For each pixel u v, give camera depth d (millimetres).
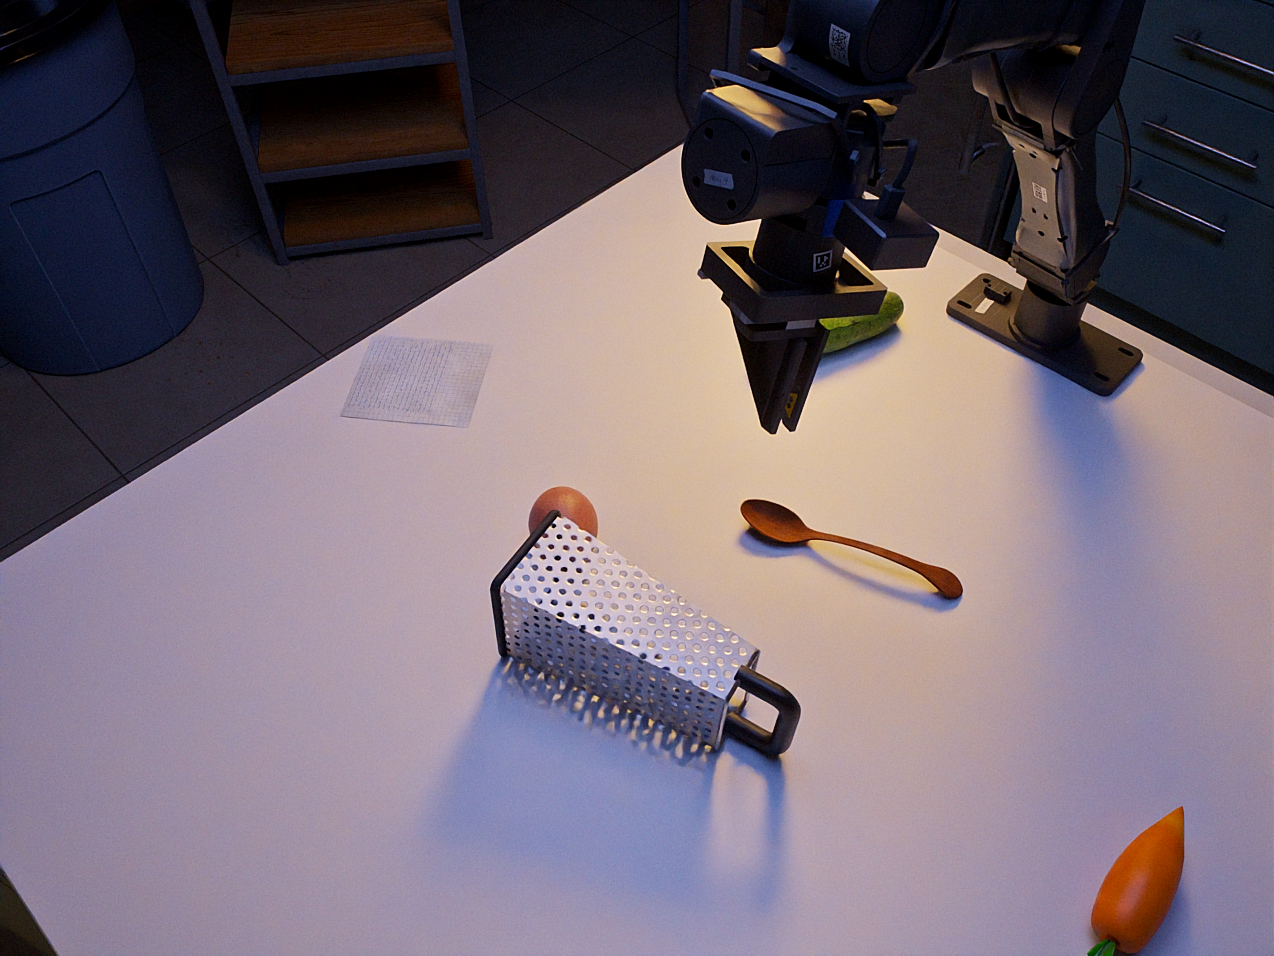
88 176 1915
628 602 790
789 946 728
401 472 1001
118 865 770
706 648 774
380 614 902
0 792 807
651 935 734
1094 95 753
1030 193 902
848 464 999
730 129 577
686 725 809
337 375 1084
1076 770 805
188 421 2105
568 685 857
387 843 778
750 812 788
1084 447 1008
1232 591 904
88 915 748
